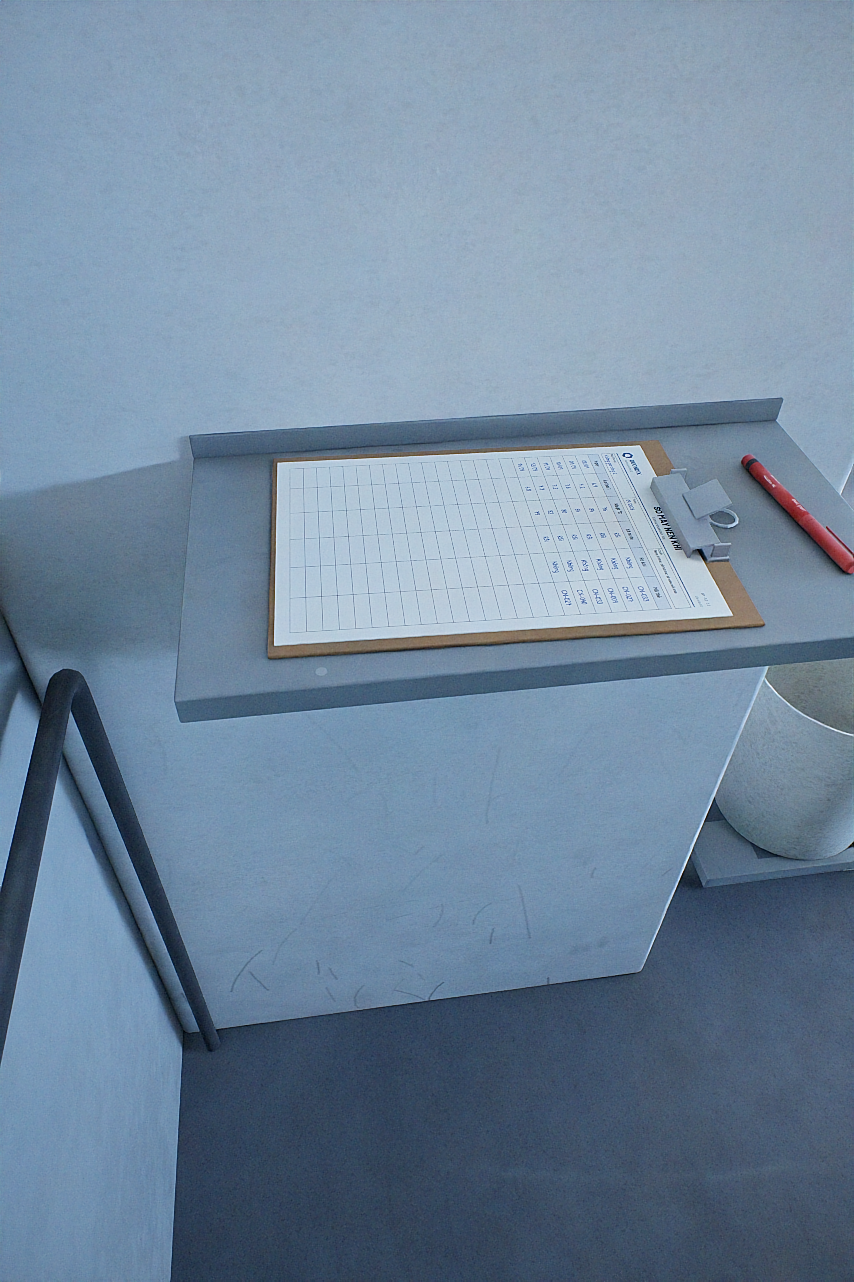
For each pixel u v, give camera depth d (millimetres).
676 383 718
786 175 614
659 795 1142
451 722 980
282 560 600
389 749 998
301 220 590
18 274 589
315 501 651
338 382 676
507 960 1418
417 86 545
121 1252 988
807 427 767
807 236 647
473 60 539
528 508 647
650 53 550
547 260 632
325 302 631
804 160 609
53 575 765
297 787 1023
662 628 555
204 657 536
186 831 1053
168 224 580
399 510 644
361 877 1180
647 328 680
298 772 1004
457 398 699
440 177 583
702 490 633
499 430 721
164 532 750
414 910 1262
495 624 555
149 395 662
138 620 813
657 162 596
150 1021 1227
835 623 564
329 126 554
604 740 1042
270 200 579
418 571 592
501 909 1296
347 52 528
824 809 1424
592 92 561
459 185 589
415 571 592
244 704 521
